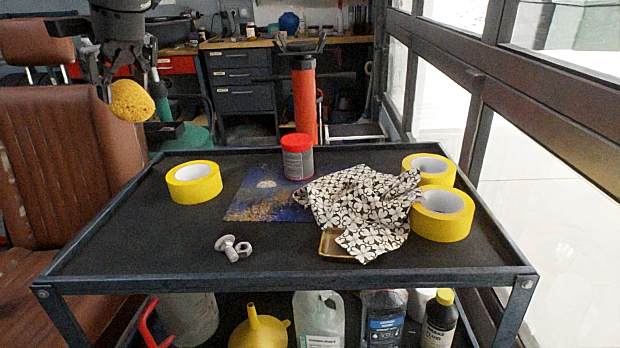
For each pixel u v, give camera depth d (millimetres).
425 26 1250
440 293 662
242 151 943
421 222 600
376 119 2480
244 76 2728
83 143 1097
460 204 627
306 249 596
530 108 622
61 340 825
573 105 513
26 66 1073
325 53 3188
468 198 626
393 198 686
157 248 615
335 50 2586
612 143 448
